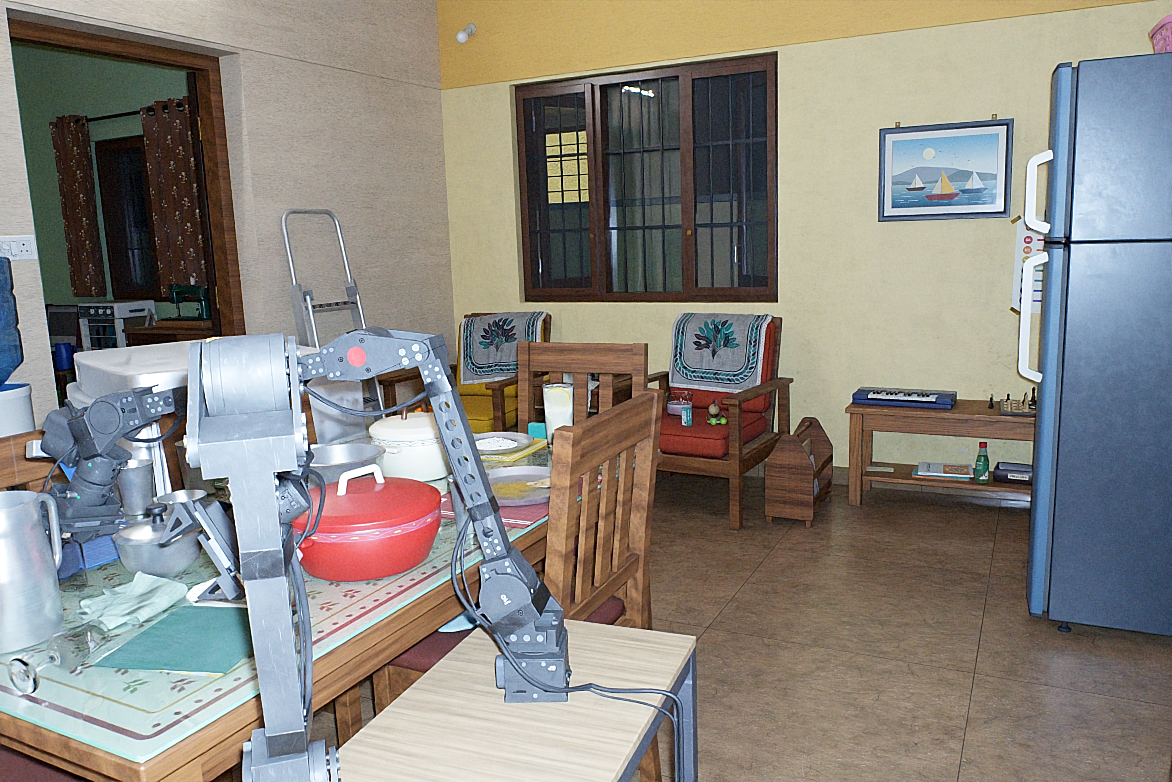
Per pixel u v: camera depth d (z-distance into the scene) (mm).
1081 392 2574
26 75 6744
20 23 3098
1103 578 2630
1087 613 2666
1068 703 2328
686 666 1394
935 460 4188
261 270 3970
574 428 1528
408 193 4865
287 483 1097
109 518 1349
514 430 4527
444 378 1220
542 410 4880
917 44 3917
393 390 4548
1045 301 2625
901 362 4182
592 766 1096
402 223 4832
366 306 4605
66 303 6986
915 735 2214
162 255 6206
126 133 6337
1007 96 3792
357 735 1183
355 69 4426
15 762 1396
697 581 3253
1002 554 3396
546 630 1249
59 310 6979
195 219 5963
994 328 3974
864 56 4026
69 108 6577
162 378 2218
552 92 4798
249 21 3823
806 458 3746
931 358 4118
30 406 2757
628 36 4503
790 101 4209
